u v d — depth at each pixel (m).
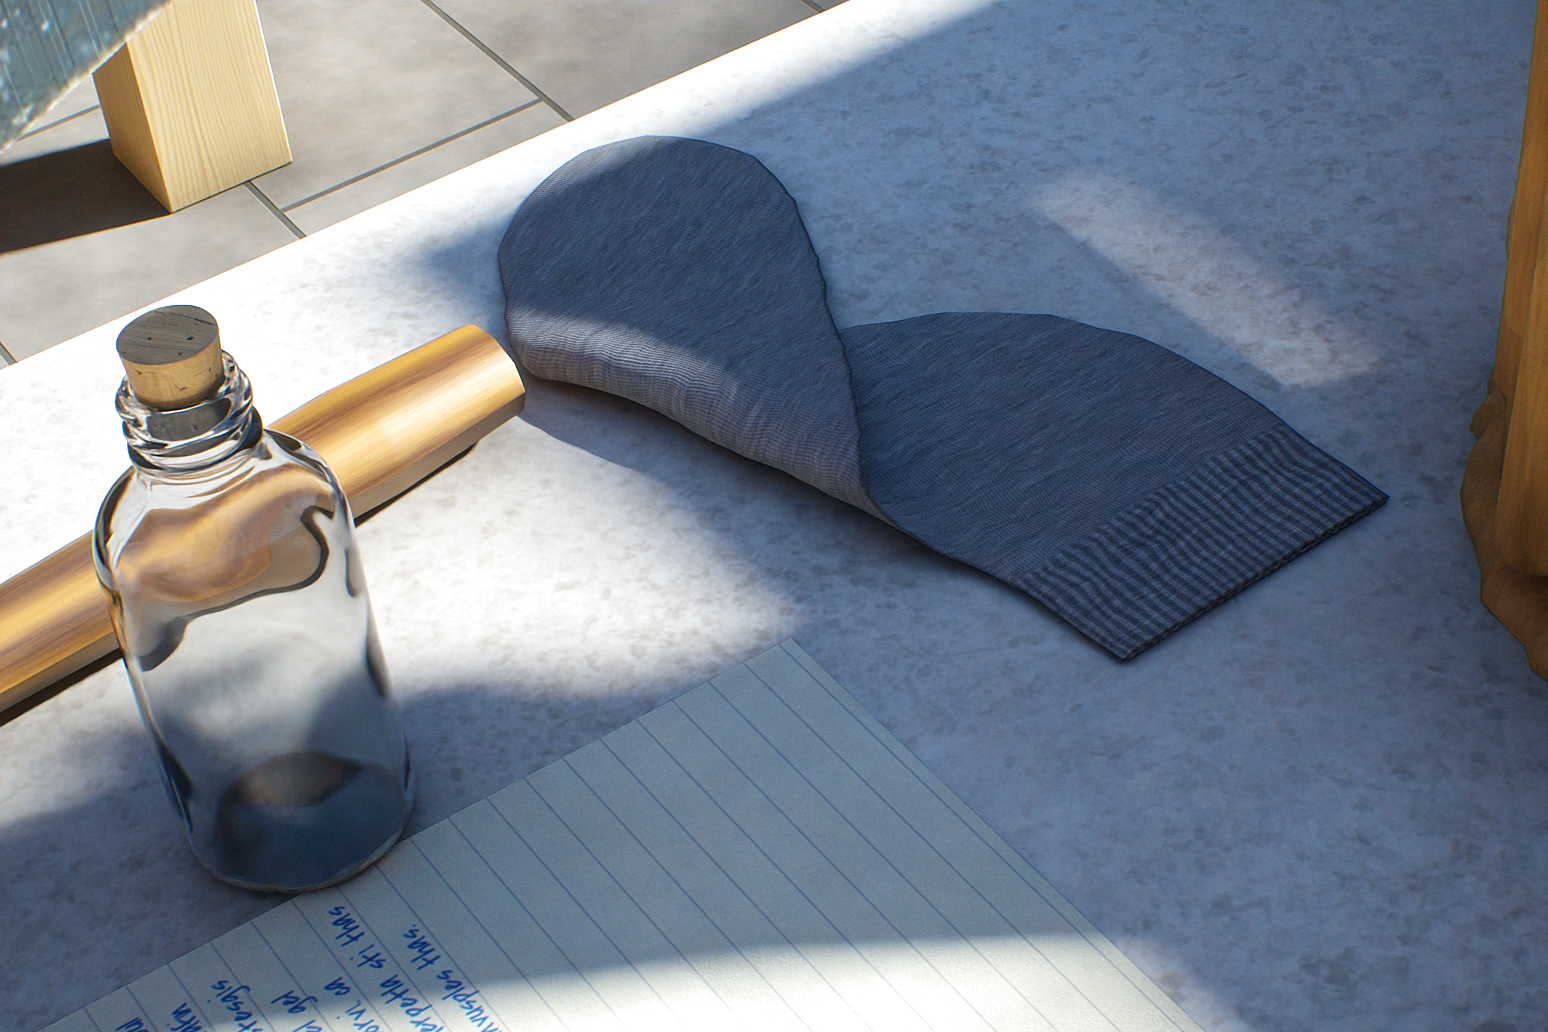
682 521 0.564
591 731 0.525
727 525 0.562
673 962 0.483
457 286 0.627
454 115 2.051
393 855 0.507
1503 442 0.522
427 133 2.037
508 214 0.645
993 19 0.684
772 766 0.514
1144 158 0.638
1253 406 0.570
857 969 0.479
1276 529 0.544
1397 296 0.595
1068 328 0.593
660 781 0.514
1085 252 0.615
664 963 0.483
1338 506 0.547
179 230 1.979
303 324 0.622
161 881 0.508
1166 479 0.554
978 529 0.551
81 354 0.622
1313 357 0.583
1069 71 0.666
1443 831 0.489
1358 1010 0.463
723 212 0.634
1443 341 0.583
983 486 0.560
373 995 0.484
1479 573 0.533
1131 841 0.494
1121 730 0.513
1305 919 0.478
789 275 0.614
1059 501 0.555
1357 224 0.614
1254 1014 0.465
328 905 0.500
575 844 0.505
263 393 0.606
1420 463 0.557
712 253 0.622
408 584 0.558
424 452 0.566
